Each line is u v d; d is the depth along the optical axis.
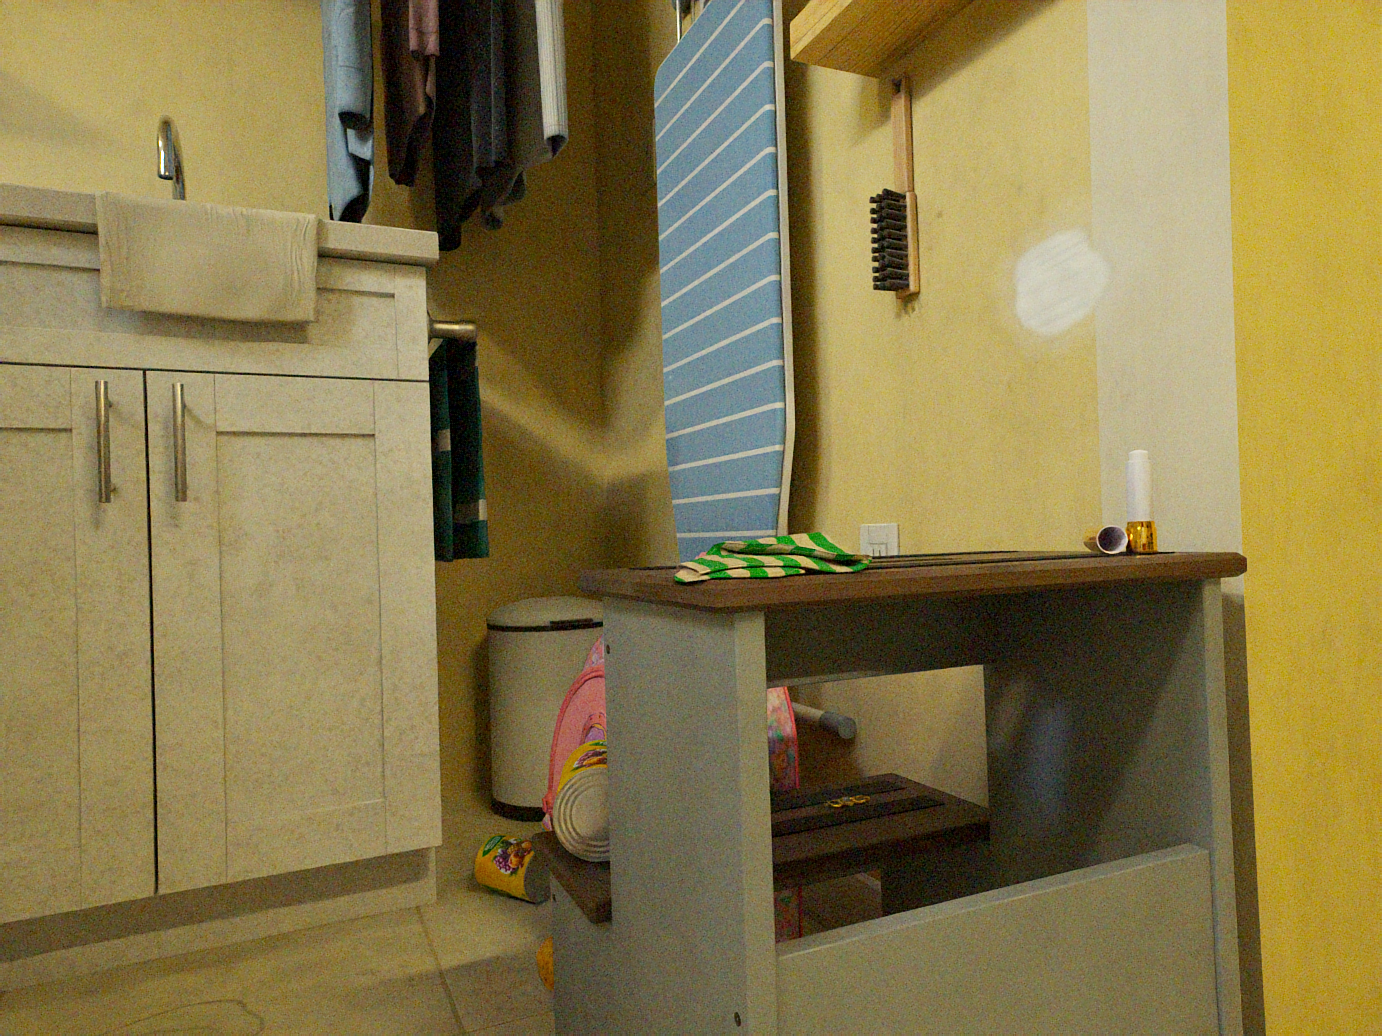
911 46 0.969
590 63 1.940
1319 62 0.704
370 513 1.169
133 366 1.058
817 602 0.473
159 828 1.058
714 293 1.253
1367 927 0.704
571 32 1.924
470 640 1.806
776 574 0.466
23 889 1.005
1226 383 0.664
